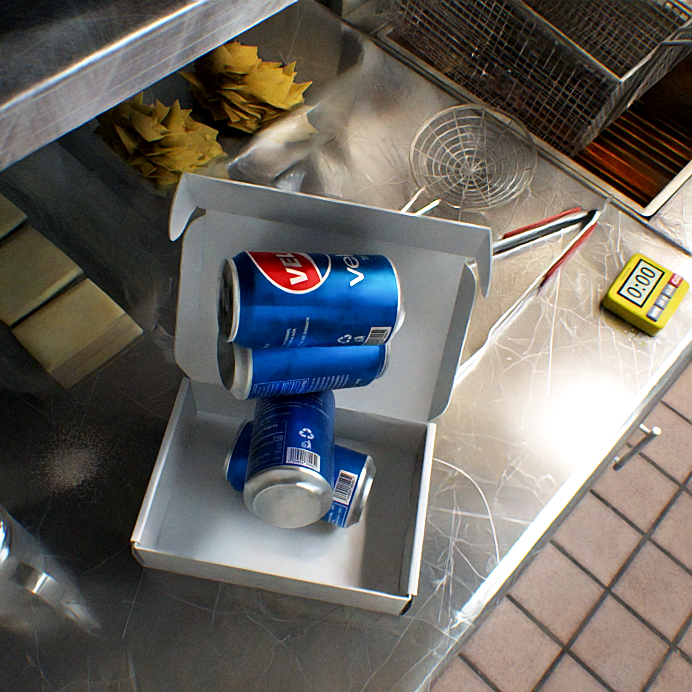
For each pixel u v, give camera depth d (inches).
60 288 28.51
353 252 22.25
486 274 20.76
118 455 25.51
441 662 23.13
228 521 24.57
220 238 22.45
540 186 33.50
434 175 32.77
